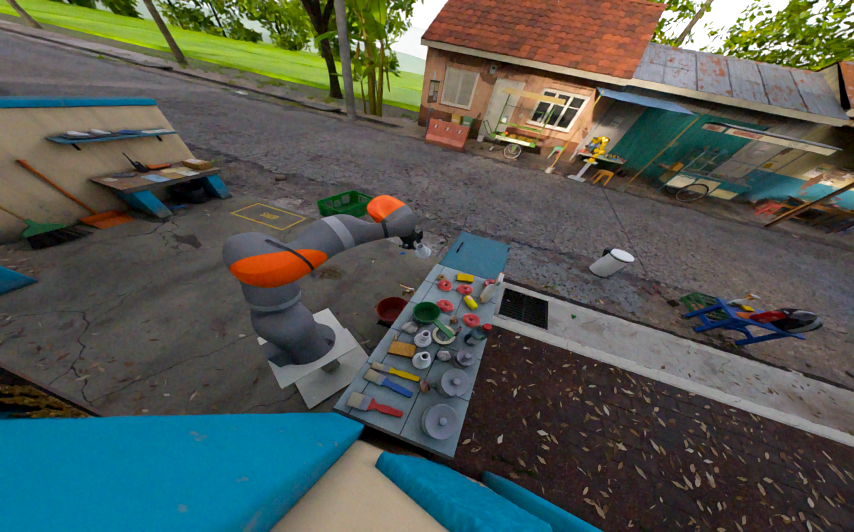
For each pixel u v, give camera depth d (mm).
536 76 6414
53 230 1855
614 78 5650
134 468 100
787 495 1107
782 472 1182
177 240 2157
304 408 1324
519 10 6203
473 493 471
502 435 1102
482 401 1204
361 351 1623
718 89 5446
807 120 5203
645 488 1038
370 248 2535
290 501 198
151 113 2176
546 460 1056
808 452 1282
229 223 2468
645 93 5999
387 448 837
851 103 5152
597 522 926
